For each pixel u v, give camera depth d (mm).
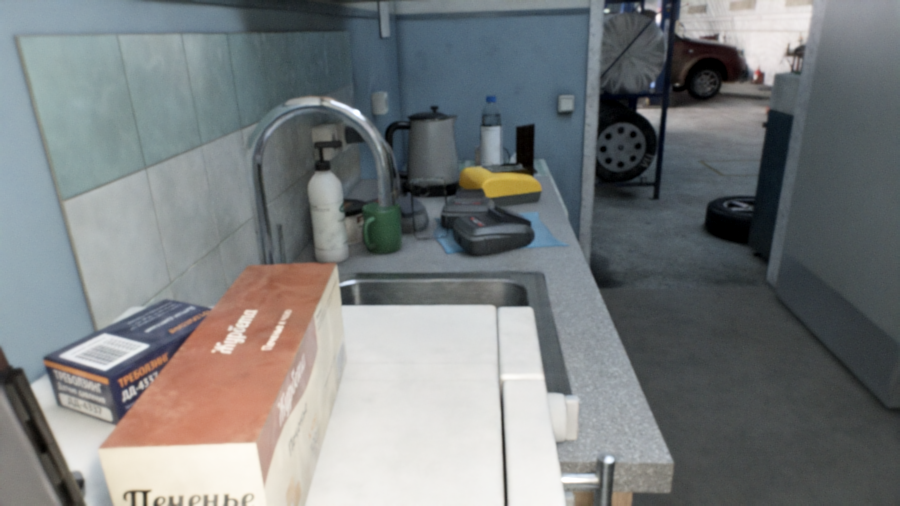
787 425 2108
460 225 1276
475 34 2724
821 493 1802
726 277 3338
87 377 359
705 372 2443
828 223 2574
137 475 232
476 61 2766
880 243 2215
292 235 1240
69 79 581
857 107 2362
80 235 594
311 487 311
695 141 7150
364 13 2004
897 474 1866
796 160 2946
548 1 2659
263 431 238
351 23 1826
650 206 4677
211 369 280
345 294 1127
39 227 546
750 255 3638
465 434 347
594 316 966
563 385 776
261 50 1078
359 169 1898
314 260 1246
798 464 1922
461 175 1662
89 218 607
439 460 327
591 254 3740
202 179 849
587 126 2830
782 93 3220
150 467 231
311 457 316
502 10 2682
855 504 1757
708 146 6840
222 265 911
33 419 173
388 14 2473
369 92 2097
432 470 320
